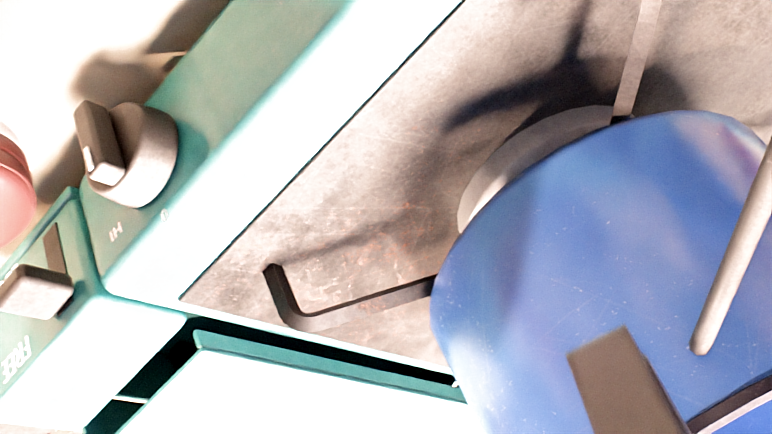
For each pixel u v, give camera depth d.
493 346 0.313
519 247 0.310
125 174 0.325
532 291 0.302
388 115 0.330
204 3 0.360
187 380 0.380
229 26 0.337
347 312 0.352
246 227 0.347
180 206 0.329
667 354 0.269
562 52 0.340
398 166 0.352
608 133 0.316
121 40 0.358
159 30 0.361
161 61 0.372
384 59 0.312
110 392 0.390
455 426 0.509
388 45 0.309
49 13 0.338
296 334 0.412
